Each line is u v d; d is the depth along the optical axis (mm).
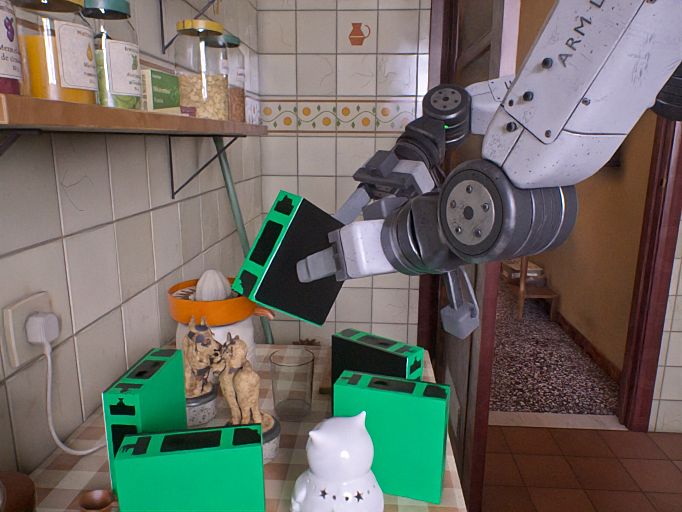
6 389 648
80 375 809
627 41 266
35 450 704
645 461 2002
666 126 1975
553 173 320
